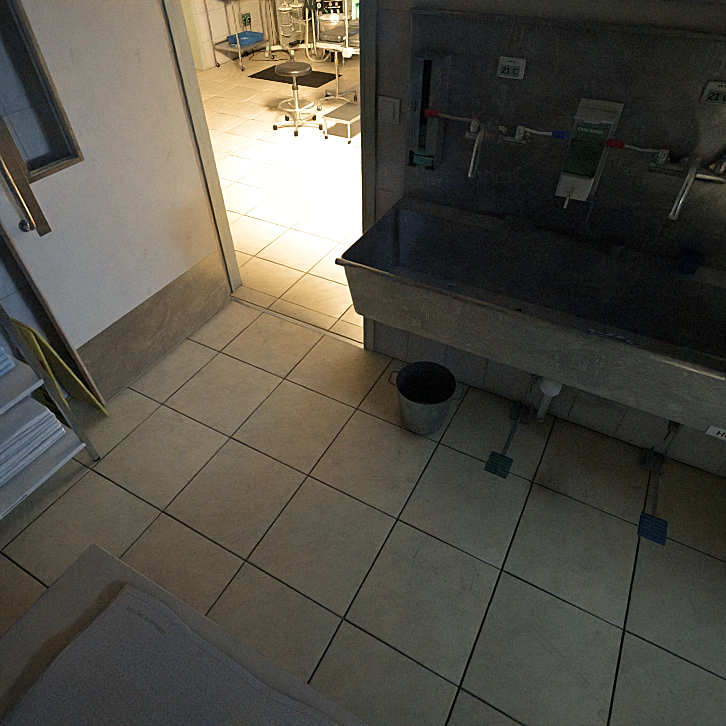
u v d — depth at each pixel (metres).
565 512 1.974
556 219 1.735
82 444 2.072
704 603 1.723
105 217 2.070
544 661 1.603
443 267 1.944
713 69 1.293
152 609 0.785
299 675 1.584
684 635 1.652
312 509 1.998
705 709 1.506
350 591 1.768
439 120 1.656
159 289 2.459
